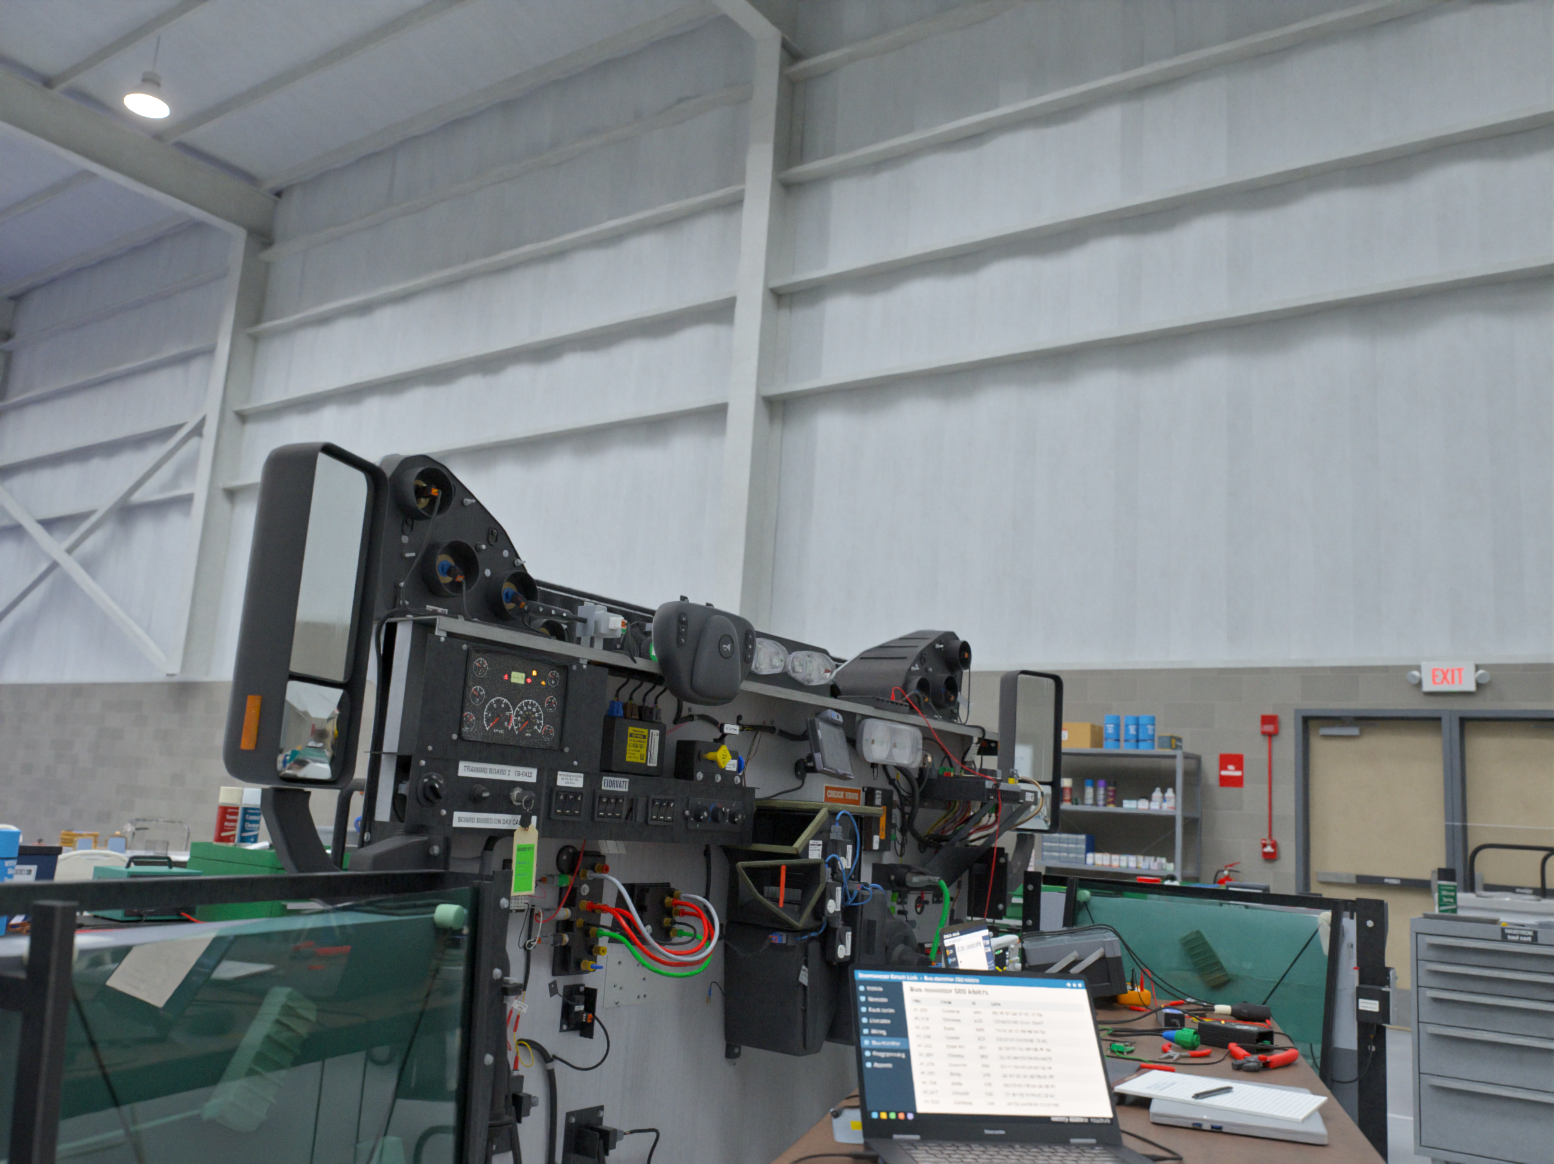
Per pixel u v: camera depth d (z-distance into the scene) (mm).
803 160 13296
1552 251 9022
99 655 19843
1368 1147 1825
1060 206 11415
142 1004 1278
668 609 2665
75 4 14919
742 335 12635
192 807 17341
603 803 2534
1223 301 10323
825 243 12875
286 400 17795
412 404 16328
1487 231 9267
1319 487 9613
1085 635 10477
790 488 12590
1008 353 11179
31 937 1109
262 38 15375
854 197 12750
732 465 12396
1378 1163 1732
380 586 2294
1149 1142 1766
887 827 3607
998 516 11147
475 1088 1771
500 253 15933
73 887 1367
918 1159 1548
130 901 1442
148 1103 1286
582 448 14405
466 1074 1784
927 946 3770
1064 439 10966
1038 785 3859
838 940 2945
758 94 13127
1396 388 9466
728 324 13477
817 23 13544
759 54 13227
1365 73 10031
